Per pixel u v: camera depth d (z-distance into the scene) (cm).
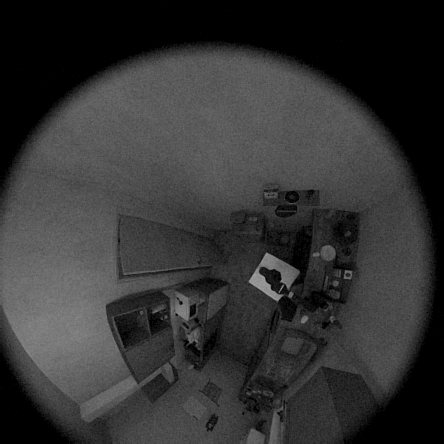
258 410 90.5
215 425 76.0
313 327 70.1
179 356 197.1
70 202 39.2
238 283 212.5
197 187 73.9
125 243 71.7
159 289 139.4
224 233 223.8
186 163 46.9
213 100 13.4
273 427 47.3
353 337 33.5
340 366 32.2
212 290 170.3
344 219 46.5
